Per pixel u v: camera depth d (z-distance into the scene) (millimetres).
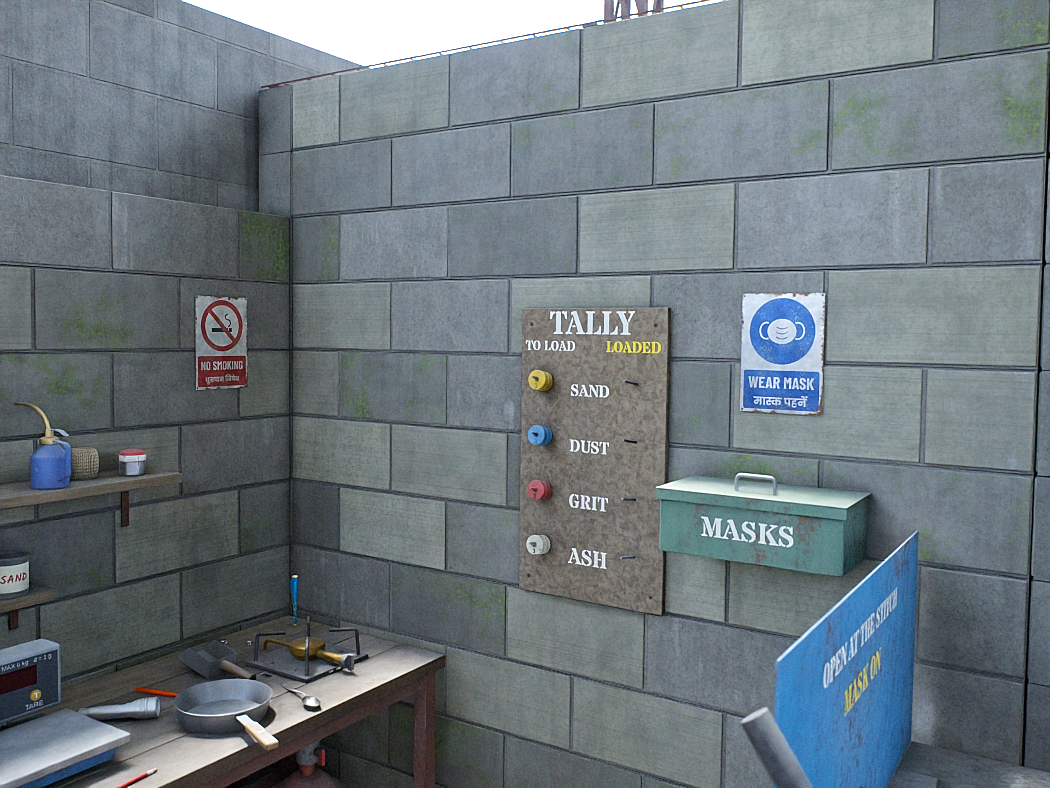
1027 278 1753
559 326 2294
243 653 2460
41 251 2174
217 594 2640
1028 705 1779
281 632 2384
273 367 2781
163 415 2468
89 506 2300
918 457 1871
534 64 2328
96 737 1807
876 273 1901
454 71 2463
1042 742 1768
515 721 2433
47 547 2212
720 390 2092
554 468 2317
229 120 2818
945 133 1820
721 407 2092
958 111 1806
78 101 2412
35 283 2165
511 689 2436
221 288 2611
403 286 2585
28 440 2165
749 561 1862
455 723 2541
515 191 2373
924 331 1855
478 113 2426
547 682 2374
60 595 2243
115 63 2496
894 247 1880
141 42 2558
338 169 2703
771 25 1999
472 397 2471
